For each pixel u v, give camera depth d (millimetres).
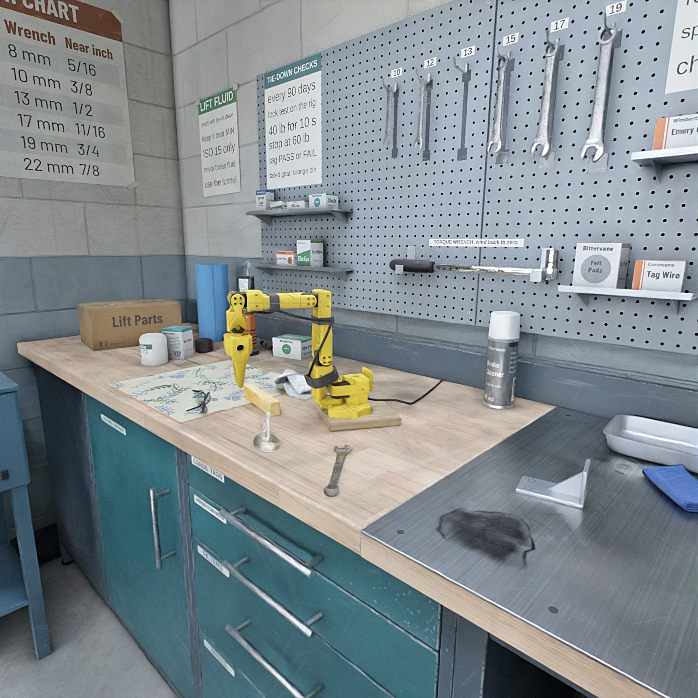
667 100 853
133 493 1254
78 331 1874
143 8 1864
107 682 1397
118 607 1495
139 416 1046
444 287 1225
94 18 1748
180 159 2048
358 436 903
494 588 506
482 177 1110
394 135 1257
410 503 671
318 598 763
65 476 1686
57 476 1761
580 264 933
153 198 2005
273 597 855
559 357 1078
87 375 1301
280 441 878
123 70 1845
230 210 1855
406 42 1192
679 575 529
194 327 2051
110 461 1339
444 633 593
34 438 1820
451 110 1138
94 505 1504
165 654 1274
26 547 1393
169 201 2057
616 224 937
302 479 737
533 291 1069
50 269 1771
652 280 853
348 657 733
